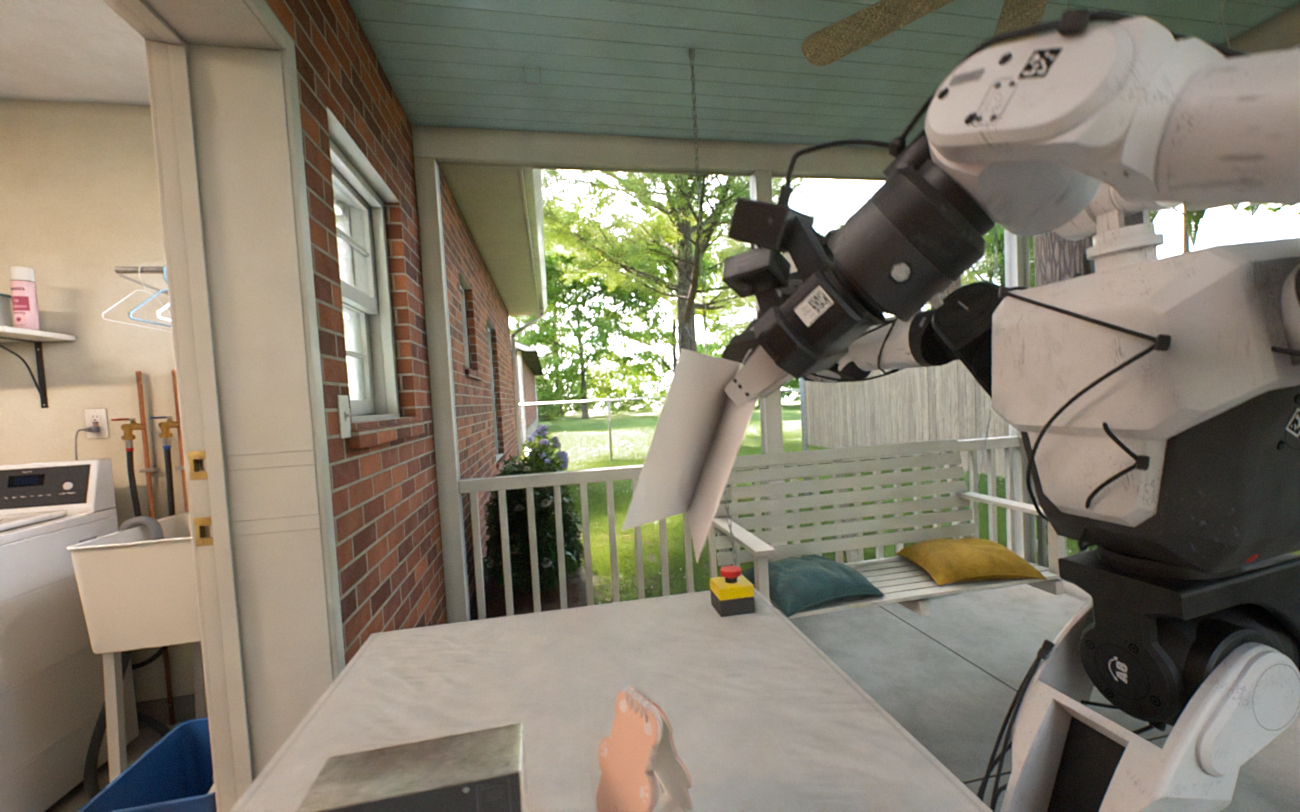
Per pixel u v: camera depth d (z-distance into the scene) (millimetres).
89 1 1583
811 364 411
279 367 1247
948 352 855
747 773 600
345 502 1438
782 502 2361
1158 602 545
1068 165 299
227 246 1217
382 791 463
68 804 1755
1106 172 289
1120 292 515
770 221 423
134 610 1633
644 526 5034
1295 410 469
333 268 1456
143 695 2182
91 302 2101
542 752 654
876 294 384
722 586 1032
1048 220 375
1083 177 355
